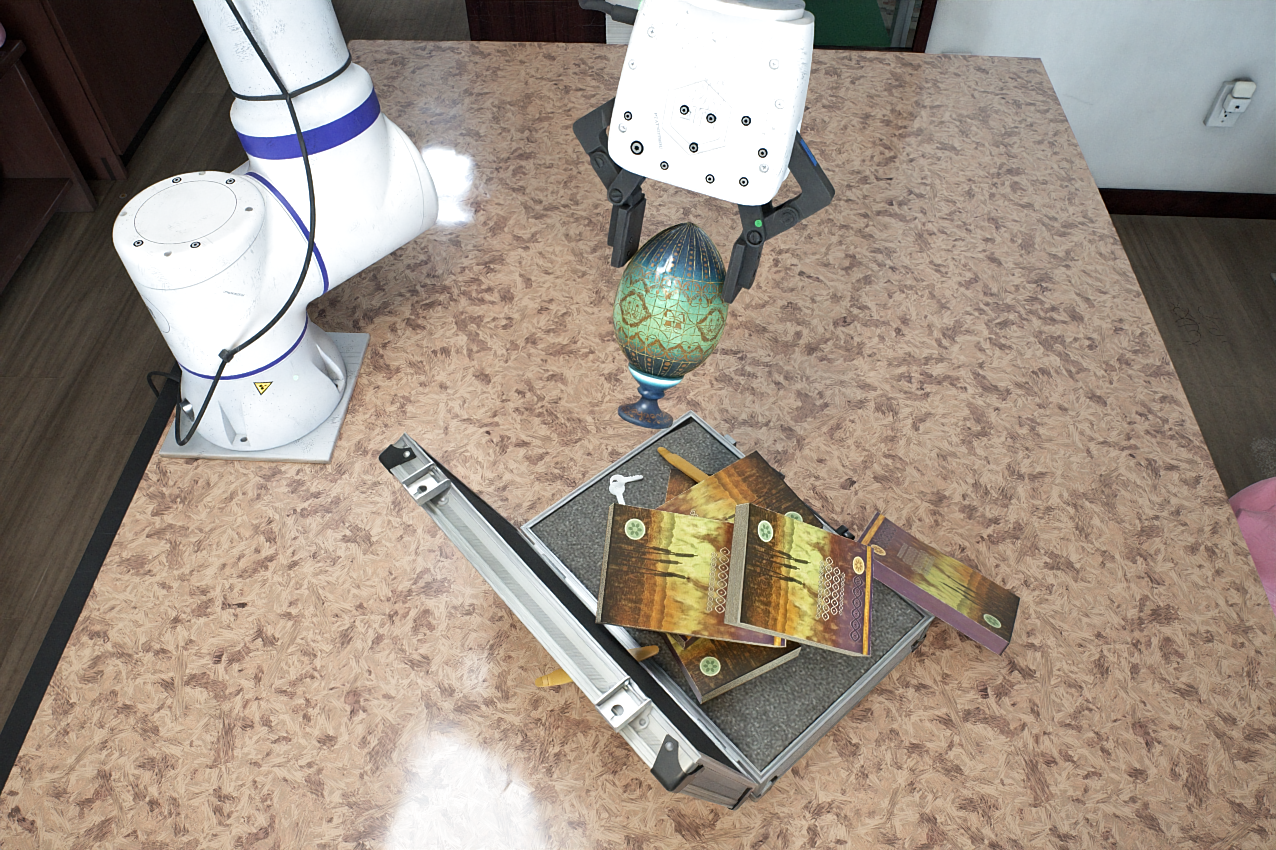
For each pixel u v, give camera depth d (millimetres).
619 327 580
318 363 1139
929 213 1420
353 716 923
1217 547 1046
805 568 859
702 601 841
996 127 1567
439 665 958
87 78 2395
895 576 931
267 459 1117
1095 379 1207
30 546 1867
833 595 877
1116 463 1121
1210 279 2375
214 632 980
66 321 2276
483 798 874
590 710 928
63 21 2284
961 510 1079
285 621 989
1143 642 973
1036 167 1496
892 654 906
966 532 1060
